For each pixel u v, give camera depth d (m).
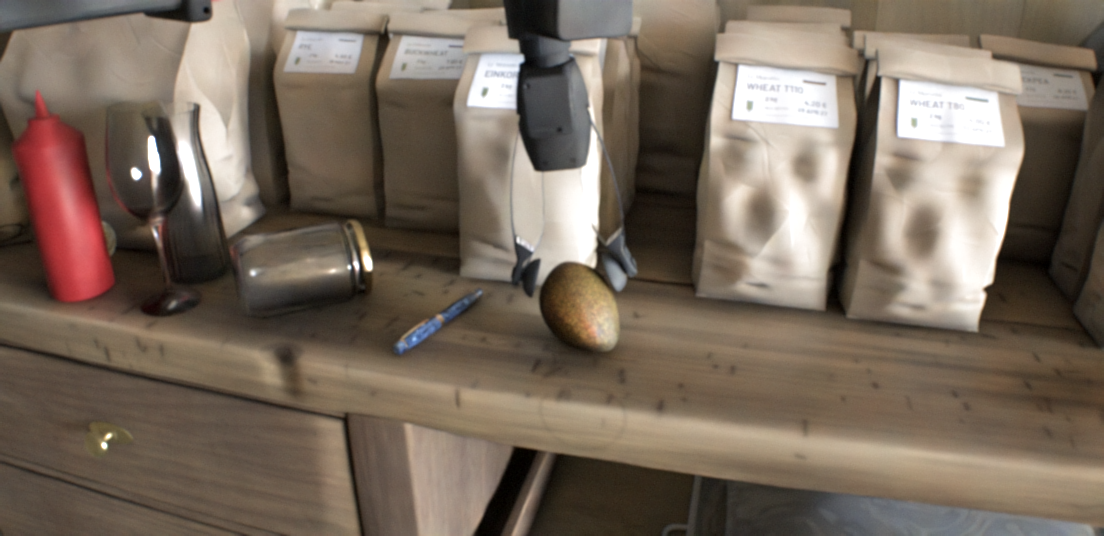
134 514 0.960
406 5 1.147
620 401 0.689
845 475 0.641
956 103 0.741
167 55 0.904
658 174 1.178
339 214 1.096
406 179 1.019
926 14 1.159
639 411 0.676
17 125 0.968
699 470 0.677
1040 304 0.854
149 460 0.903
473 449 1.057
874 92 0.805
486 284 0.902
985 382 0.708
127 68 0.906
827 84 0.785
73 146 0.801
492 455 1.153
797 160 0.786
